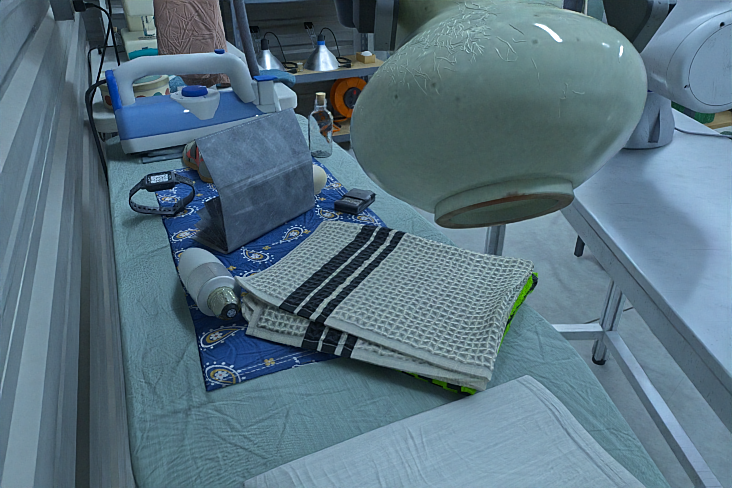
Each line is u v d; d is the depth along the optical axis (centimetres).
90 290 86.4
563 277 211.7
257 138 62.3
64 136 103.4
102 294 100.2
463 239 238.6
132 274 59.0
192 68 89.4
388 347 44.6
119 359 101.2
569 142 15.5
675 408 153.4
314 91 350.6
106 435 71.5
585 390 43.6
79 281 77.9
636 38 17.1
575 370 45.6
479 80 14.4
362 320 47.0
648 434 145.6
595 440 39.3
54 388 50.3
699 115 177.7
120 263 61.1
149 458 38.3
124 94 86.9
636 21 16.8
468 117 14.8
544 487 35.5
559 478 36.1
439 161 16.0
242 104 95.1
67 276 69.4
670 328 62.8
